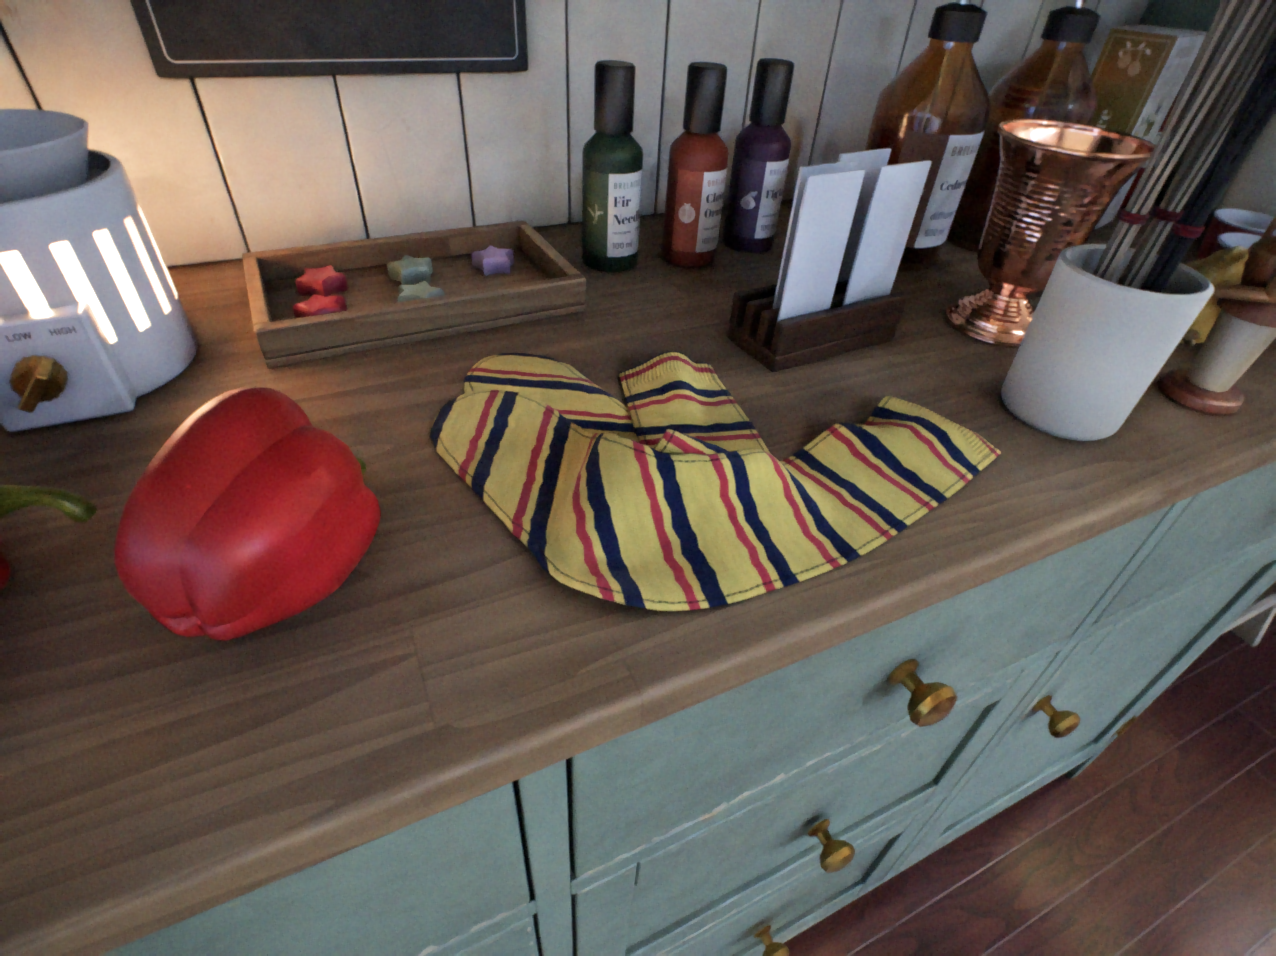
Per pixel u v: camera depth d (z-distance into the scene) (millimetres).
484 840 297
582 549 286
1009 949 923
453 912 330
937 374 433
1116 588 506
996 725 613
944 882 984
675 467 297
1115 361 345
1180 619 727
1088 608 506
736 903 589
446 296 425
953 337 475
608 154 475
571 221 612
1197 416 409
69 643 244
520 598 272
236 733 221
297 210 510
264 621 231
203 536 211
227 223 495
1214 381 409
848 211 386
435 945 346
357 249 488
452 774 216
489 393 380
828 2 592
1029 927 945
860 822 633
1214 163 302
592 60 537
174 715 225
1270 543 656
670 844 412
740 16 566
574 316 470
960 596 372
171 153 456
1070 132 445
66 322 314
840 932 928
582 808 322
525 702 236
